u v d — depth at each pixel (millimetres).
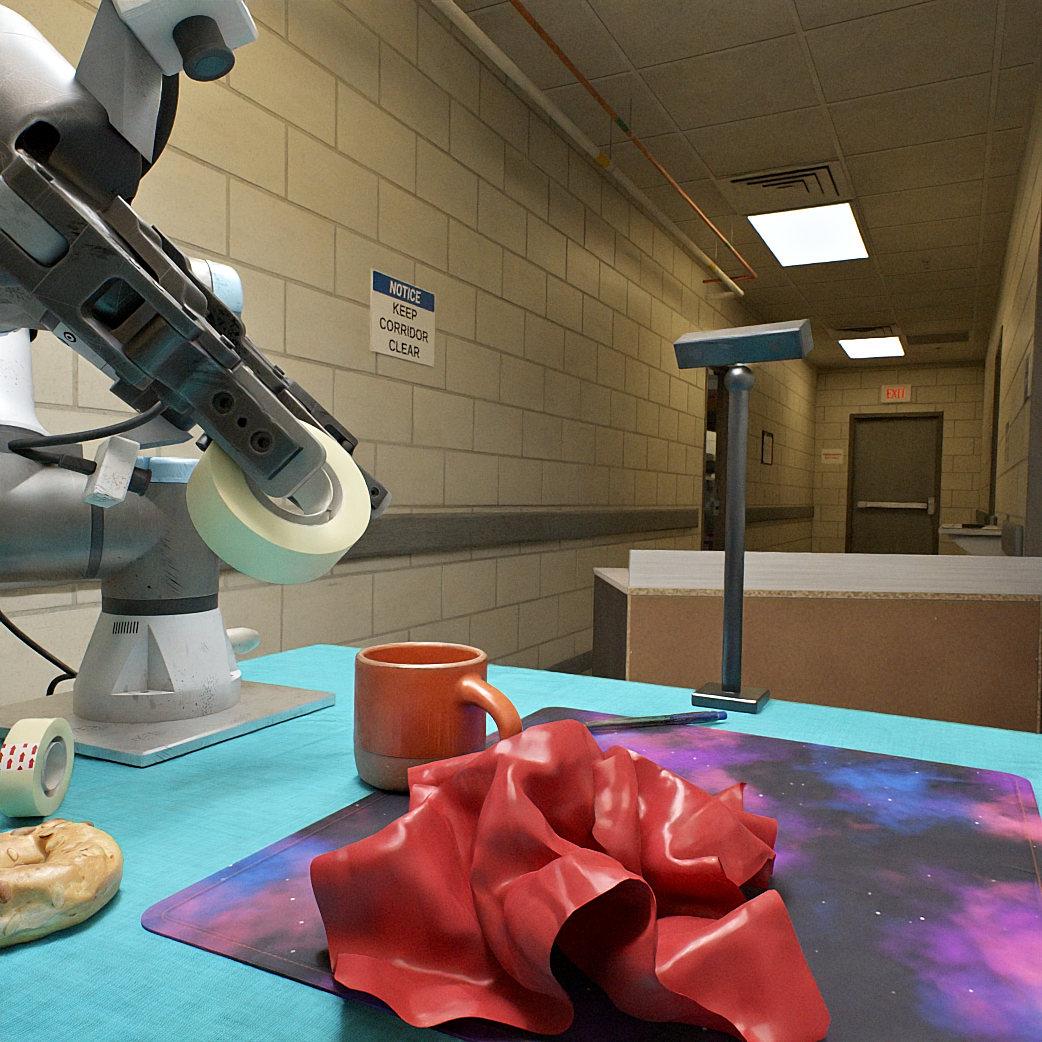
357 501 289
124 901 407
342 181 2504
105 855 402
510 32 3099
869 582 1862
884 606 1865
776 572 1850
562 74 3392
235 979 344
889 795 568
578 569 4166
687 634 1844
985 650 1880
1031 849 488
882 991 343
